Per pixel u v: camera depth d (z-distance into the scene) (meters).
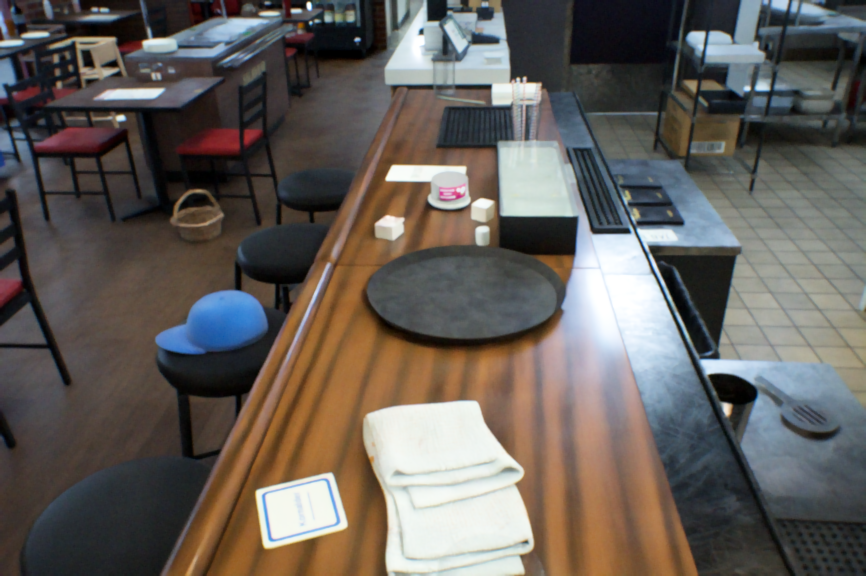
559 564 0.776
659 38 6.141
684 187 2.535
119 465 1.398
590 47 6.211
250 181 4.235
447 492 0.843
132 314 3.437
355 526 0.828
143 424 2.703
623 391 1.045
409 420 0.919
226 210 4.594
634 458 0.920
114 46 6.055
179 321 3.369
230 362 1.697
